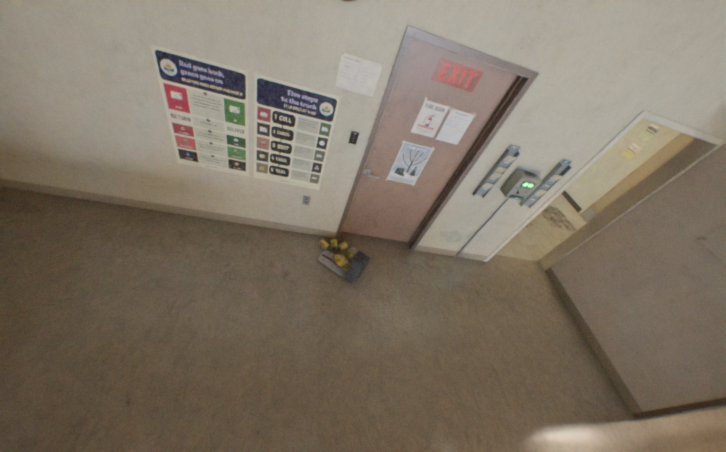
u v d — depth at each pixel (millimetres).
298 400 1965
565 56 1825
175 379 1848
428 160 2518
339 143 2241
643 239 2802
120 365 1817
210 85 1875
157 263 2350
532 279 3612
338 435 1892
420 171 2605
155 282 2239
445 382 2353
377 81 1895
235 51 1733
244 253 2657
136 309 2067
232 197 2627
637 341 2716
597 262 3183
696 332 2345
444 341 2620
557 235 4567
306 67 1816
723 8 1661
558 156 2417
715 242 2323
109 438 1580
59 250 2198
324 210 2802
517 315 3107
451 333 2702
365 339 2413
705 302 2323
